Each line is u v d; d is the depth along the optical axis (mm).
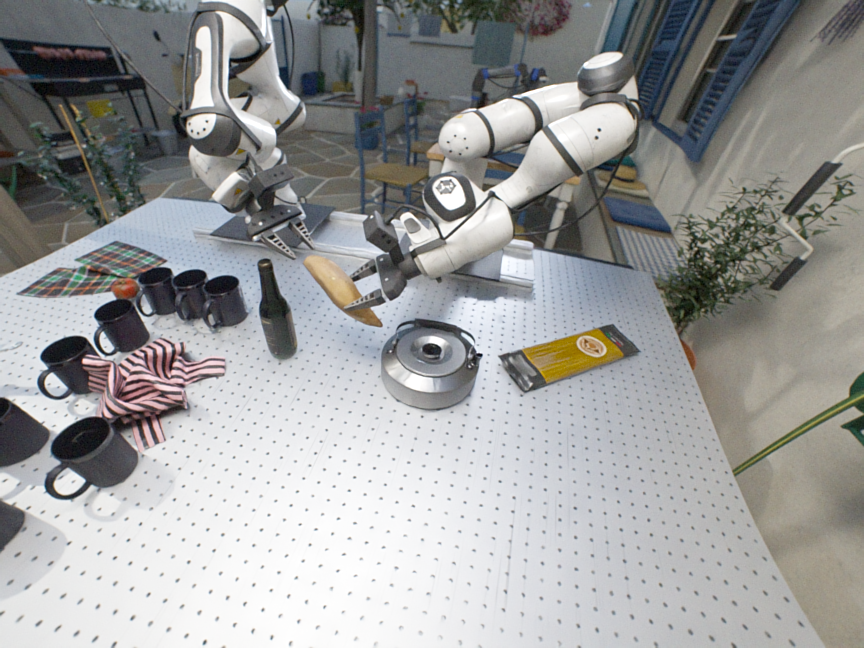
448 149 812
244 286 959
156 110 4719
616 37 4620
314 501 558
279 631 421
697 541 530
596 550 518
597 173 2927
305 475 589
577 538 532
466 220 607
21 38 3349
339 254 1079
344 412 690
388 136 5095
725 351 1485
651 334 921
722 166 1783
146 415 619
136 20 4177
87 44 3790
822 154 1211
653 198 2666
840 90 1225
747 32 1687
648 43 3481
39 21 3437
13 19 3293
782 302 1226
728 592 479
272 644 410
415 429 673
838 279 1045
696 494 591
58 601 427
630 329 933
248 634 415
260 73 841
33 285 907
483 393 745
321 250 1078
